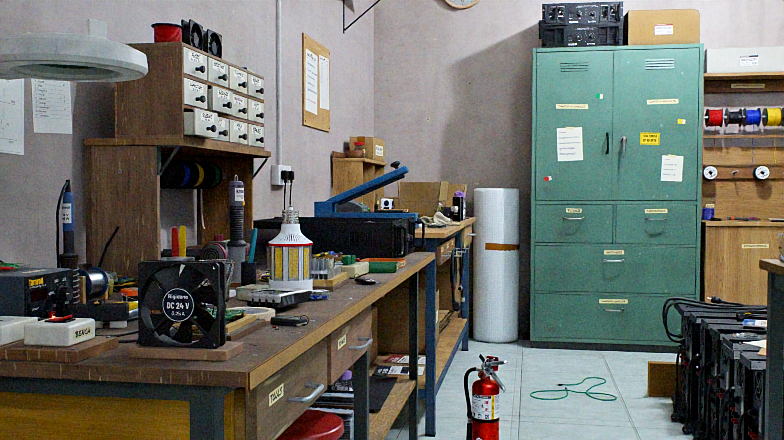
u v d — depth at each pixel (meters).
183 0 2.601
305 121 3.976
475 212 5.373
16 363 1.123
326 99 4.383
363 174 4.836
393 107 5.731
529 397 3.925
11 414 1.288
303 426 1.947
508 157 5.602
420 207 4.337
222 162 2.666
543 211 5.089
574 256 5.066
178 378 1.081
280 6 3.542
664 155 4.948
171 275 1.171
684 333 3.697
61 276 1.383
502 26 5.575
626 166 4.990
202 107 2.097
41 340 1.150
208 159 2.674
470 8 5.609
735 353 2.671
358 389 2.142
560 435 3.318
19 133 1.771
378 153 4.951
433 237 3.232
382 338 3.964
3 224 1.722
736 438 2.569
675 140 4.933
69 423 1.270
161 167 2.172
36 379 1.152
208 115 2.063
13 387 1.159
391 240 2.632
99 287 1.653
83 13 2.022
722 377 2.997
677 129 4.928
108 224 2.007
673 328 4.977
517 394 3.983
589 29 5.016
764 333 3.094
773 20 5.267
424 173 5.710
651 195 4.970
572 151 5.043
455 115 5.656
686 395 3.591
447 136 5.671
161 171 1.983
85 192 2.015
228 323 1.377
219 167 2.543
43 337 1.149
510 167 5.602
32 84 1.816
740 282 4.907
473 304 5.422
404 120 5.721
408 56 5.699
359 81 5.275
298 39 3.887
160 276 1.166
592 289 5.054
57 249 1.513
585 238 5.050
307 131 4.057
